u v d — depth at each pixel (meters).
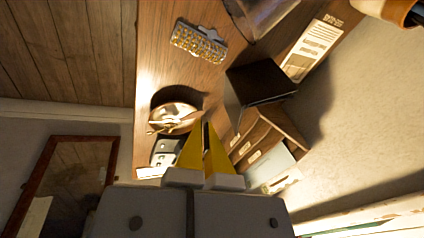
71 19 0.824
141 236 0.073
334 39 0.339
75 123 1.141
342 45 0.367
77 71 1.036
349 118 0.345
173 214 0.084
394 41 0.291
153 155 0.500
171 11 0.232
